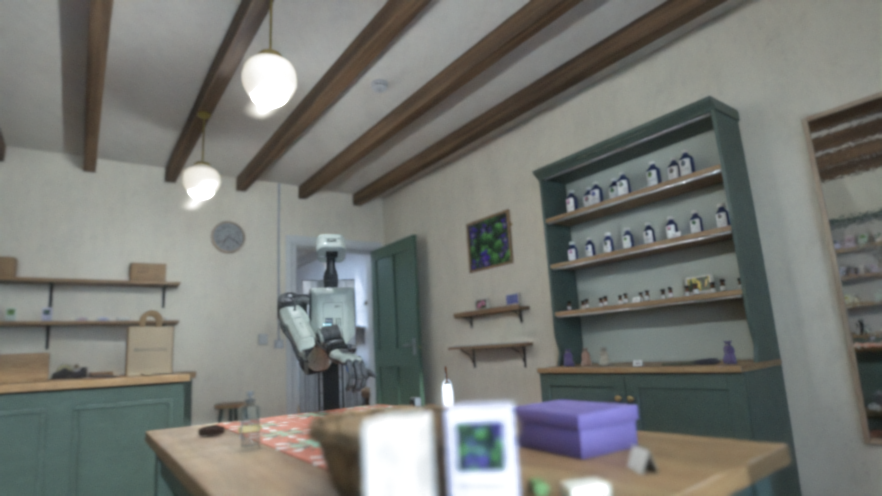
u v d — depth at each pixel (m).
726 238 2.578
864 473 2.083
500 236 4.081
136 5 2.388
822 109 2.306
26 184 3.812
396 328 4.973
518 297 3.793
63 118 3.426
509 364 3.910
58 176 3.949
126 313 4.060
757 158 2.534
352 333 2.067
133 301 4.106
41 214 3.837
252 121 3.684
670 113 2.607
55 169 3.946
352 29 2.701
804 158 2.359
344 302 2.061
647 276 2.982
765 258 2.476
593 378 2.750
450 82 3.078
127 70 2.923
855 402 2.132
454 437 0.506
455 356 4.468
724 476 0.679
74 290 3.876
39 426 2.059
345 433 0.615
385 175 4.950
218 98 3.072
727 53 2.687
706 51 2.784
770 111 2.494
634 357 3.016
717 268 2.649
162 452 1.156
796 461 2.293
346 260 8.729
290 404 4.699
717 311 2.634
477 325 4.251
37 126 3.509
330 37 2.758
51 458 2.062
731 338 2.566
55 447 2.078
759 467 0.743
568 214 3.188
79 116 3.417
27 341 3.640
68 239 3.914
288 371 4.747
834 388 2.200
